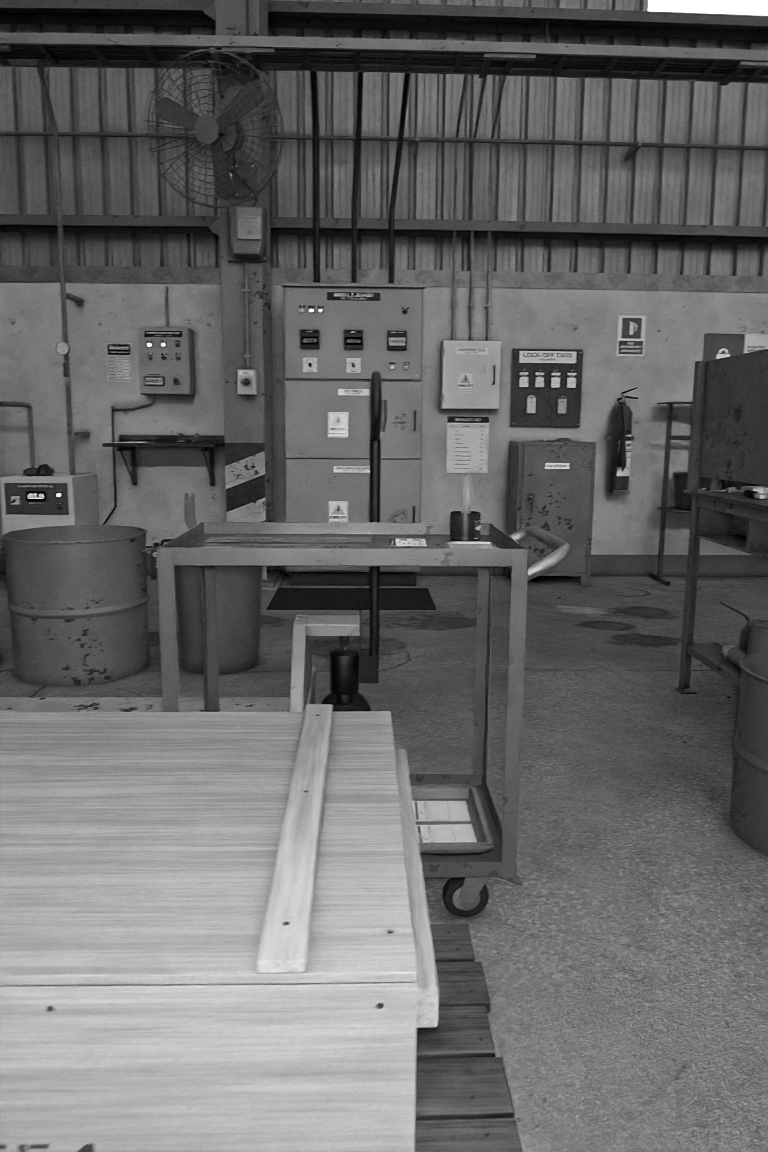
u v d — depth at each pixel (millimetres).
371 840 864
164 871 799
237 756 1083
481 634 2066
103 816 911
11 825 887
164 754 1087
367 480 5366
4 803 939
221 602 3439
